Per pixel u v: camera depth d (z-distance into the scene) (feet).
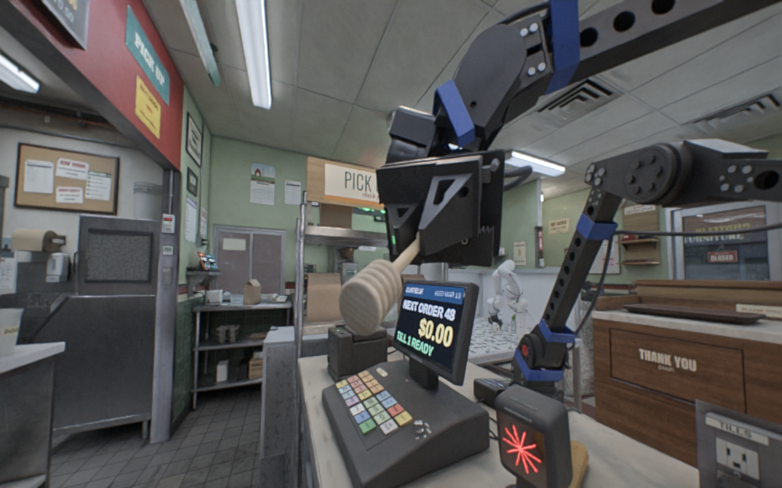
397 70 6.670
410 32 5.624
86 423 6.263
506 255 15.284
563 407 1.102
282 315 10.658
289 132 9.638
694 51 6.011
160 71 5.799
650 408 3.763
